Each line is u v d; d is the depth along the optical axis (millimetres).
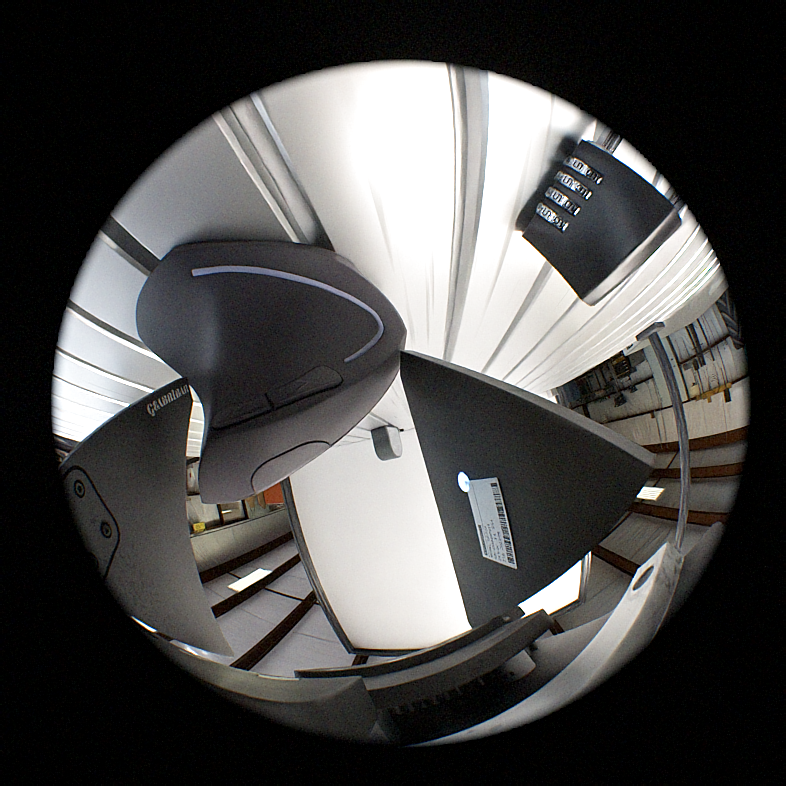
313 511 616
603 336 184
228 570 2953
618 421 4805
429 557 534
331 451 657
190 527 2660
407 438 634
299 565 4160
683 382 1716
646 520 1518
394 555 549
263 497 5539
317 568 560
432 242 60
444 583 502
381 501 599
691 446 1418
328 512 609
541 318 127
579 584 390
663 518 1140
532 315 121
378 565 545
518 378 308
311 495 630
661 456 2475
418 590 505
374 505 598
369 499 605
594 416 6164
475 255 68
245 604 1946
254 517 5082
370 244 56
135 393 63
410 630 454
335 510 608
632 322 146
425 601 489
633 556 1146
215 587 2031
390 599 505
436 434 52
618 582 974
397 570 534
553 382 457
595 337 184
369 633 462
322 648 1352
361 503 604
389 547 558
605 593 980
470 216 52
